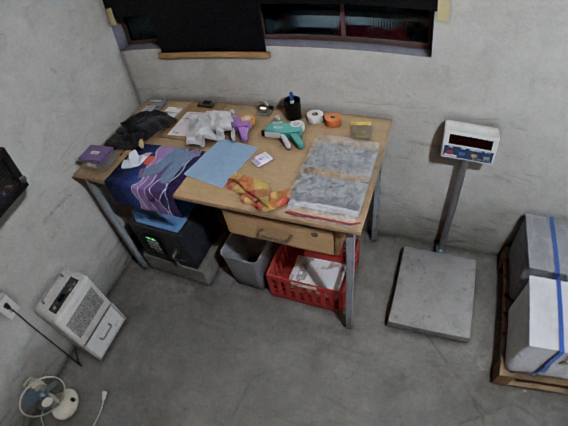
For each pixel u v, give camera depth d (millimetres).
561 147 1438
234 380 1795
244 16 1570
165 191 1533
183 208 2033
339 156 1538
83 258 2006
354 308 2001
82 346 1772
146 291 2232
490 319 1825
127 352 1950
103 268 2180
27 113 1482
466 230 2046
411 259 2075
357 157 1520
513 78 1327
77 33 1635
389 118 1714
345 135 1649
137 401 1744
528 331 1328
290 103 1781
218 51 1751
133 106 2183
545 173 1571
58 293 1682
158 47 1874
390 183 2007
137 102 2209
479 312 1865
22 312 1607
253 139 1709
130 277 2319
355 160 1441
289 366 1819
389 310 1963
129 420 1670
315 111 1749
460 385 1616
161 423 1656
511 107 1422
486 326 1802
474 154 1550
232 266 2044
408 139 1760
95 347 1854
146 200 1615
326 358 1826
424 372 1697
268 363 1843
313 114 1752
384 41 1529
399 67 1506
